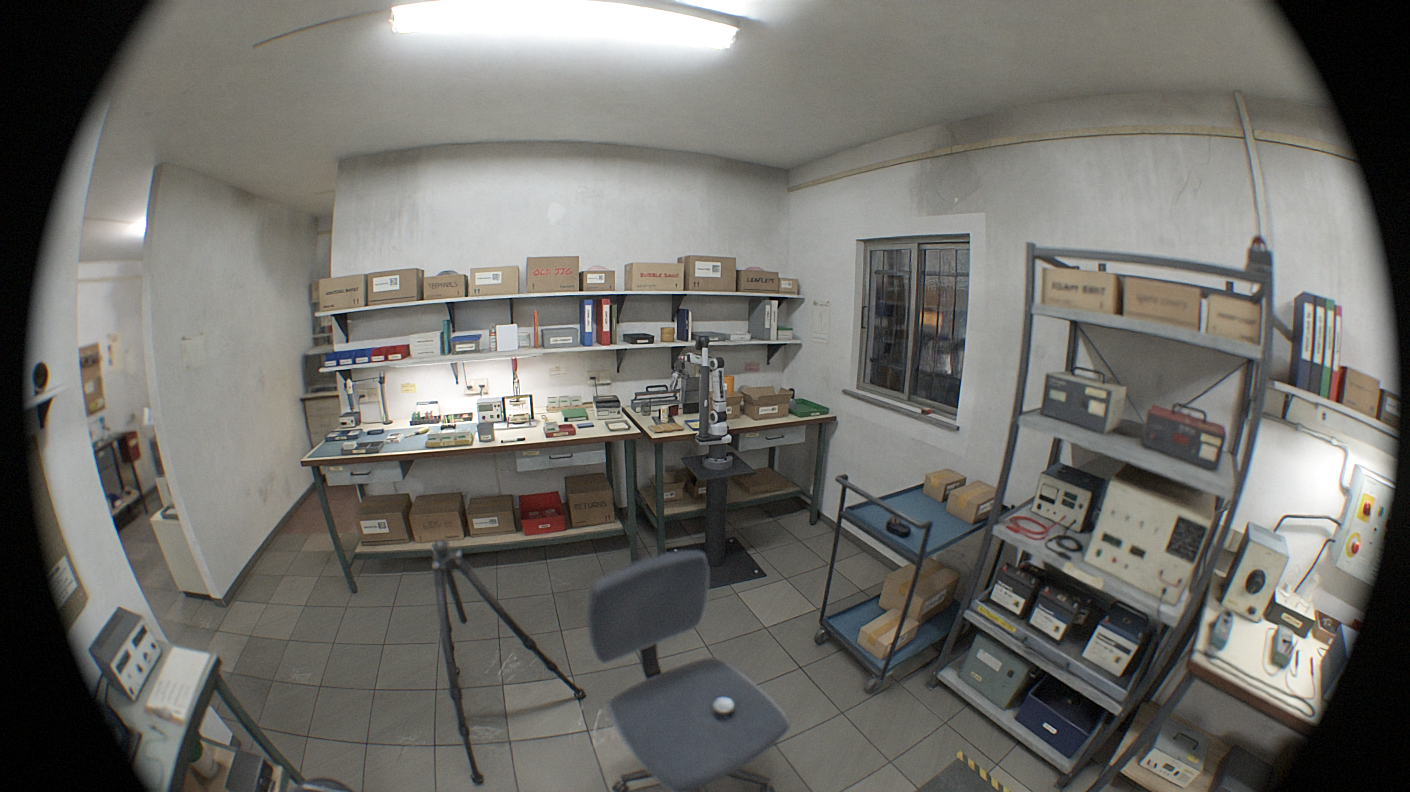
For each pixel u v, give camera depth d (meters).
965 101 1.530
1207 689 0.570
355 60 0.934
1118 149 1.017
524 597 2.204
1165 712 0.491
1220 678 0.344
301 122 1.191
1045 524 1.298
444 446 2.012
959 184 1.861
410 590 2.047
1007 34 0.900
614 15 1.037
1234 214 0.596
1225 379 0.759
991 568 1.853
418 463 2.554
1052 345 1.533
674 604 1.263
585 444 2.313
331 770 0.751
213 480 1.415
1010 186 1.587
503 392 2.730
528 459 2.196
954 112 1.683
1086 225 1.271
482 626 1.903
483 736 1.235
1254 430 0.454
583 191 2.652
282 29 0.514
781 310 3.472
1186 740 0.462
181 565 1.046
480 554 2.559
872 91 1.661
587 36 1.253
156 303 0.846
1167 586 0.704
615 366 3.021
